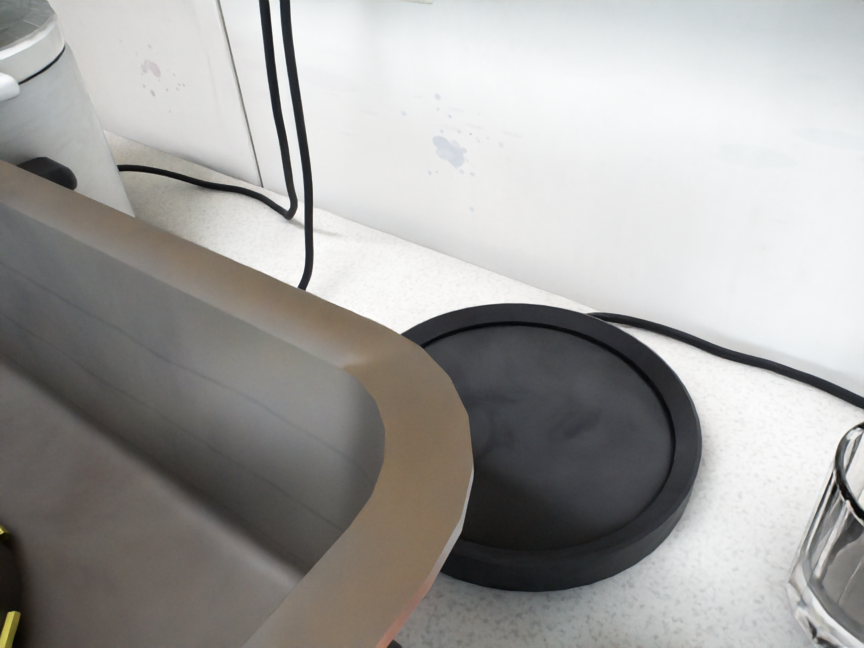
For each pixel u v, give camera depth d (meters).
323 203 0.592
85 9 0.652
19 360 0.282
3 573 0.208
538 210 0.452
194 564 0.217
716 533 0.308
